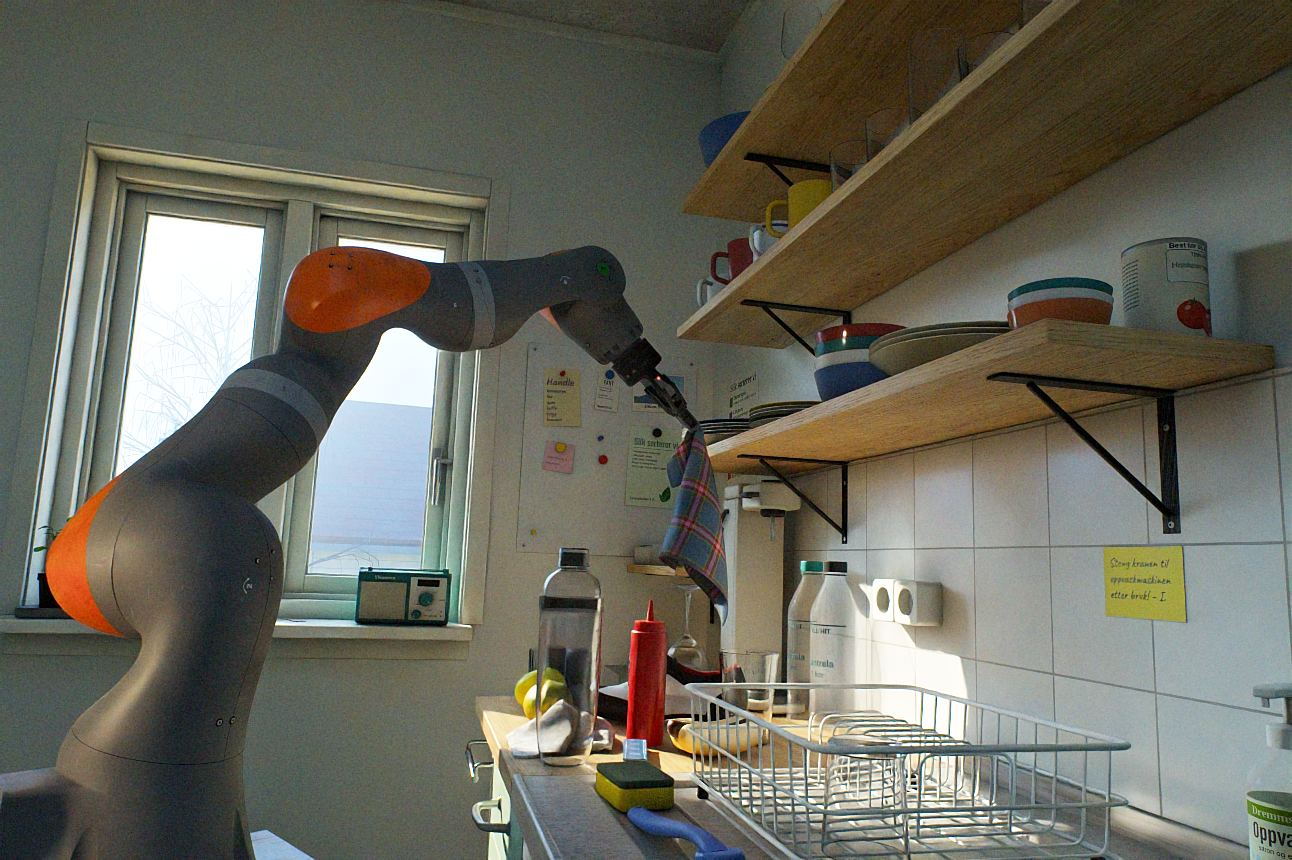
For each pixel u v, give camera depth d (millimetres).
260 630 922
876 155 1062
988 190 1099
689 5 2314
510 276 1324
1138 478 940
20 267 2017
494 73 2365
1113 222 1017
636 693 1283
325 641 2061
